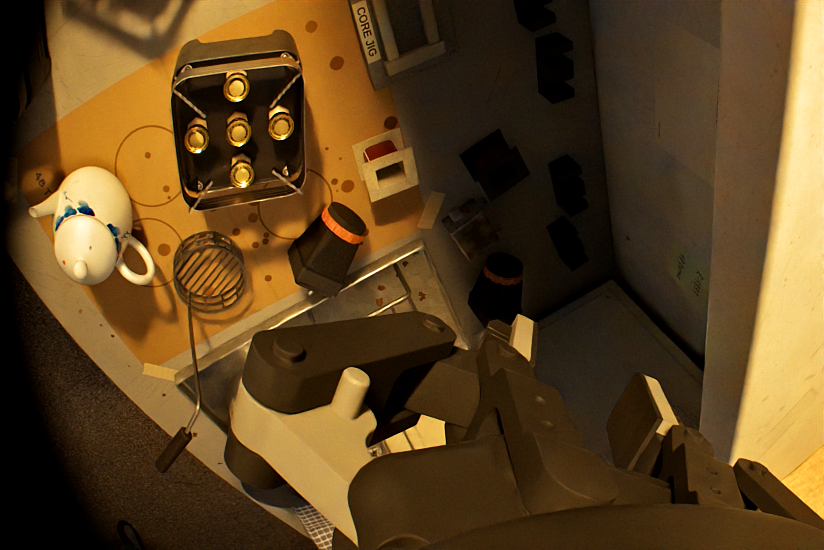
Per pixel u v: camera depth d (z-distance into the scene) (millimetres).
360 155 522
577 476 77
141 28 310
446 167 600
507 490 78
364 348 92
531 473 77
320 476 67
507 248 722
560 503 72
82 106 294
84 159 314
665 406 158
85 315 364
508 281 684
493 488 77
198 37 353
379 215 574
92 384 1074
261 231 485
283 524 1934
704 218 609
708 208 593
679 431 141
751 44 102
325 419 77
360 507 60
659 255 740
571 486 73
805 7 89
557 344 780
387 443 665
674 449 127
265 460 70
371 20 449
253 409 68
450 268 679
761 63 102
